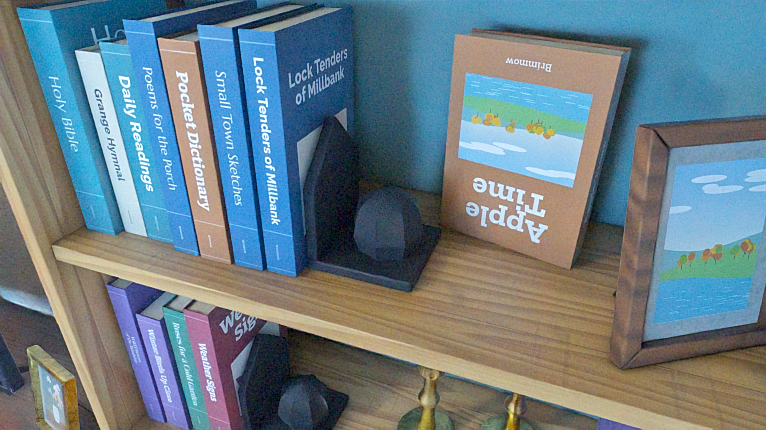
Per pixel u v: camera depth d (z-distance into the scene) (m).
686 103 0.513
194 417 0.707
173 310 0.607
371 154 0.672
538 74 0.457
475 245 0.557
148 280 0.516
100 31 0.500
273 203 0.469
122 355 0.680
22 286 1.207
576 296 0.484
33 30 0.466
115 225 0.563
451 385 0.795
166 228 0.544
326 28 0.465
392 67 0.606
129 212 0.555
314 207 0.479
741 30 0.470
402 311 0.463
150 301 0.649
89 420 0.966
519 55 0.460
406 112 0.626
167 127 0.465
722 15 0.470
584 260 0.535
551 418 0.745
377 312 0.462
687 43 0.489
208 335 0.598
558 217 0.503
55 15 0.455
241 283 0.496
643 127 0.350
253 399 0.691
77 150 0.522
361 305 0.470
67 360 1.094
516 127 0.490
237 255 0.515
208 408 0.675
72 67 0.479
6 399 1.005
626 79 0.523
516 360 0.414
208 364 0.626
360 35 0.602
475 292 0.488
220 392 0.646
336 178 0.513
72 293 0.588
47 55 0.474
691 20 0.480
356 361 0.835
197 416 0.703
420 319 0.454
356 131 0.664
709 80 0.497
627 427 0.529
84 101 0.498
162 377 0.677
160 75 0.440
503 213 0.537
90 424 0.958
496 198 0.534
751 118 0.360
